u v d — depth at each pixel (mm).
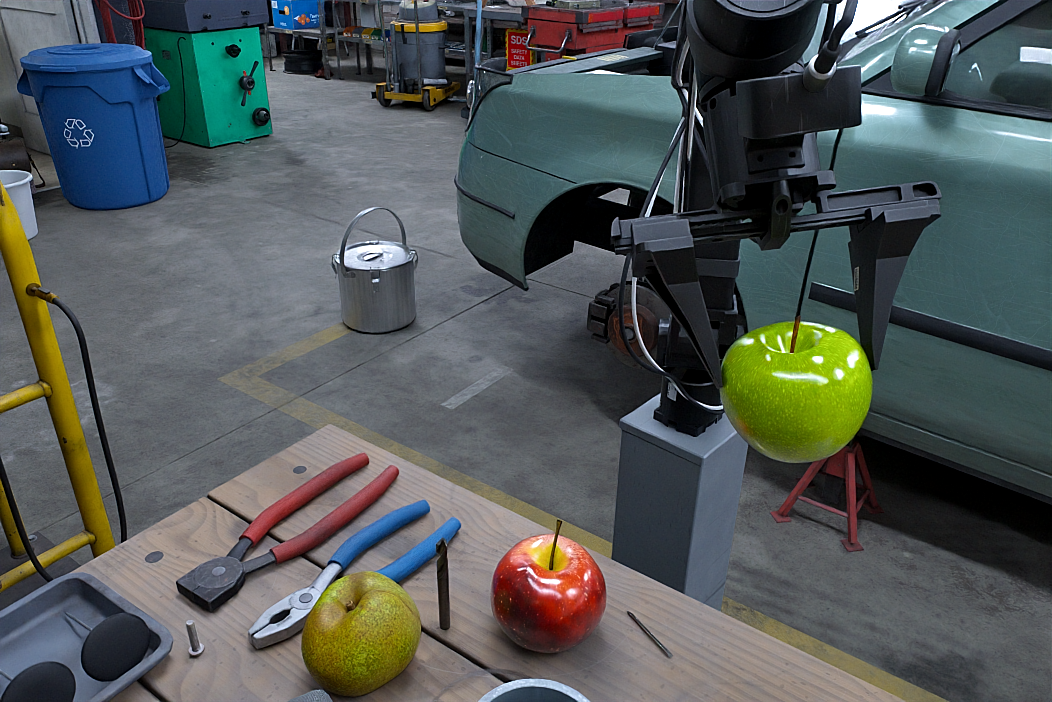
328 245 3764
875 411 1837
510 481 2197
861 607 1805
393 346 2883
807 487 2183
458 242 3816
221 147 5340
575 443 2360
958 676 1642
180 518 690
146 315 3087
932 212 406
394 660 517
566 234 2442
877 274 421
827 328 426
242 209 4215
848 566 1920
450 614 597
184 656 561
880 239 415
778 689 542
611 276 3470
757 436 420
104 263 3543
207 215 4125
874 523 2058
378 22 9226
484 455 2303
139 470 2225
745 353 423
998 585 1869
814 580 1878
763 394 407
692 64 534
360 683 509
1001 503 2134
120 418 2453
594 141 1967
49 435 2370
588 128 1963
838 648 1702
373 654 507
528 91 2036
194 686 540
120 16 4478
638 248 420
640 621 590
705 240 443
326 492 722
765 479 2216
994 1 1448
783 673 553
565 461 2281
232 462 2261
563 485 2184
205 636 577
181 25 4930
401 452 2312
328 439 796
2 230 1258
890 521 2066
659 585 625
